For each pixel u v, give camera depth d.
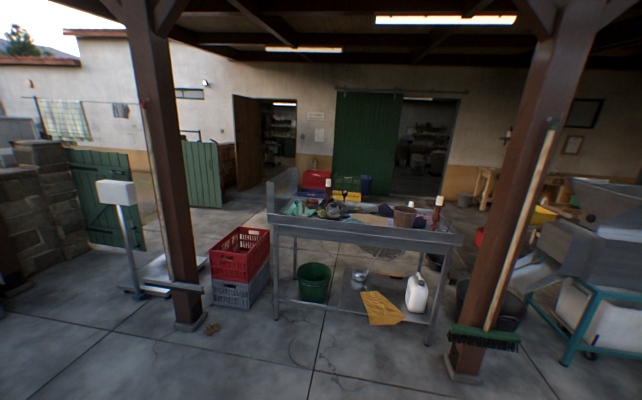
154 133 1.417
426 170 9.745
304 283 2.113
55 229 2.539
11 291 2.088
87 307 2.033
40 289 2.204
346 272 2.349
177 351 1.698
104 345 1.712
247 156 5.554
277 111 11.255
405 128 10.617
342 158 5.705
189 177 4.181
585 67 4.509
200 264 2.546
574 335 1.684
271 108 11.253
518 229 1.215
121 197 1.799
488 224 1.376
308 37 3.767
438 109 10.200
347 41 3.701
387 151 5.499
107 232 2.769
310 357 1.709
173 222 1.587
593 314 1.752
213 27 3.663
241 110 5.115
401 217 1.618
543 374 1.682
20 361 1.572
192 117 6.057
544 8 1.009
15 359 1.583
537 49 1.115
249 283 2.026
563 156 5.054
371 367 1.663
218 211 4.271
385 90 5.136
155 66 1.306
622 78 4.525
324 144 5.746
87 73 6.139
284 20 3.195
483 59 4.715
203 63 5.624
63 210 2.567
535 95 1.098
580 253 1.625
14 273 2.105
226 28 3.686
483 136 5.173
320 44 3.770
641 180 4.492
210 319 1.982
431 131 10.491
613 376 1.696
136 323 1.905
